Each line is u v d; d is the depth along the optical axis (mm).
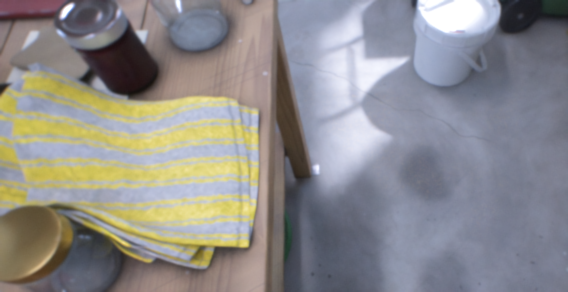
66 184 402
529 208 1293
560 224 1269
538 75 1527
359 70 1546
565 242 1243
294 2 1710
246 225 405
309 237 1258
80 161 391
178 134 434
